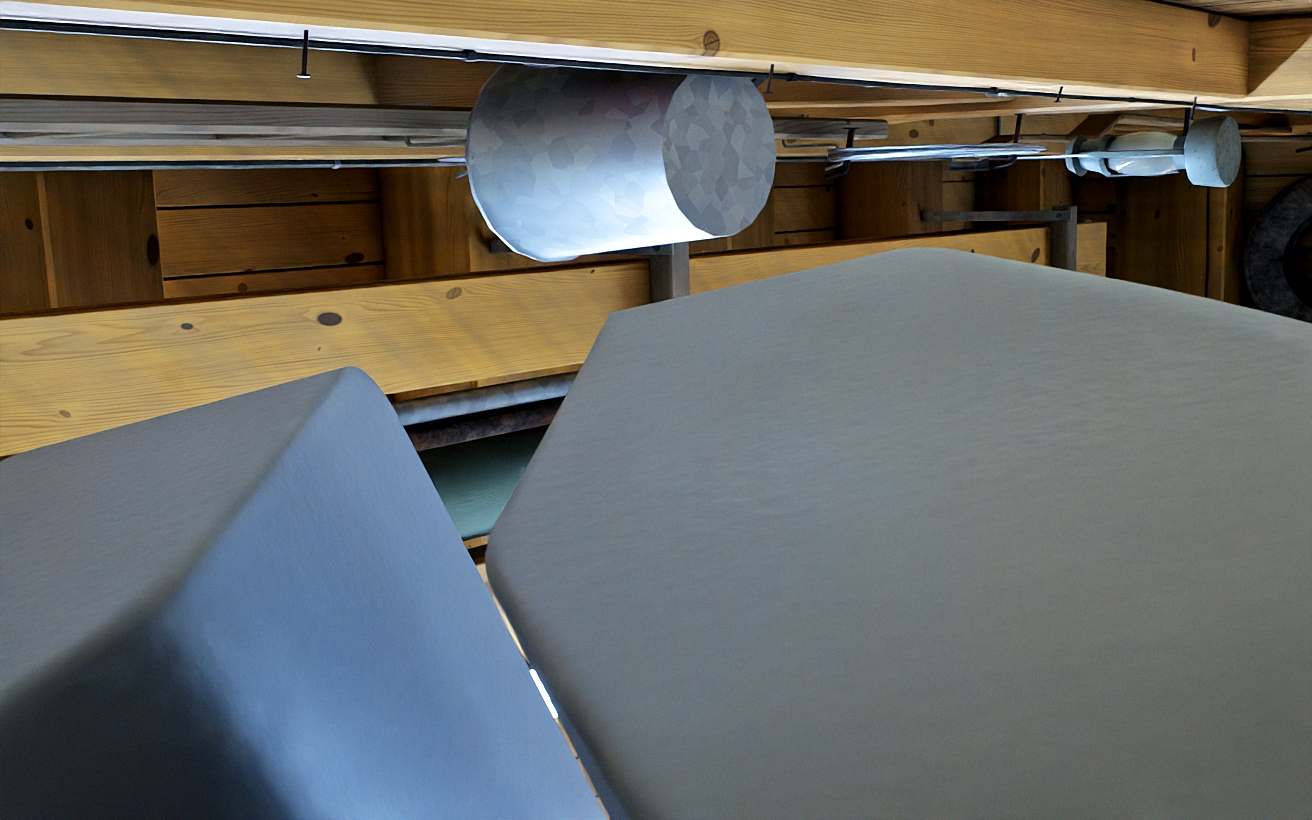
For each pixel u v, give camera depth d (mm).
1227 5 2187
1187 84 2192
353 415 58
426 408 2467
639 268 2857
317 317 2274
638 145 1515
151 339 2057
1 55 1984
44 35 2028
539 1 1136
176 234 2804
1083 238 4442
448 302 2481
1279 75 2372
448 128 1788
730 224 1602
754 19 1351
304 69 1018
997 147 2175
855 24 1482
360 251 3148
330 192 3074
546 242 1656
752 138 1620
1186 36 2173
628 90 1537
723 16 1315
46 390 1945
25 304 2410
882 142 3742
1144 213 5552
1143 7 2040
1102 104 2543
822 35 1439
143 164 2247
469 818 55
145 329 2049
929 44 1599
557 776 70
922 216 4478
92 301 2416
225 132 1585
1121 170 5575
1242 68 2370
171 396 2089
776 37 1380
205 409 58
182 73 2196
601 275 2774
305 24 978
